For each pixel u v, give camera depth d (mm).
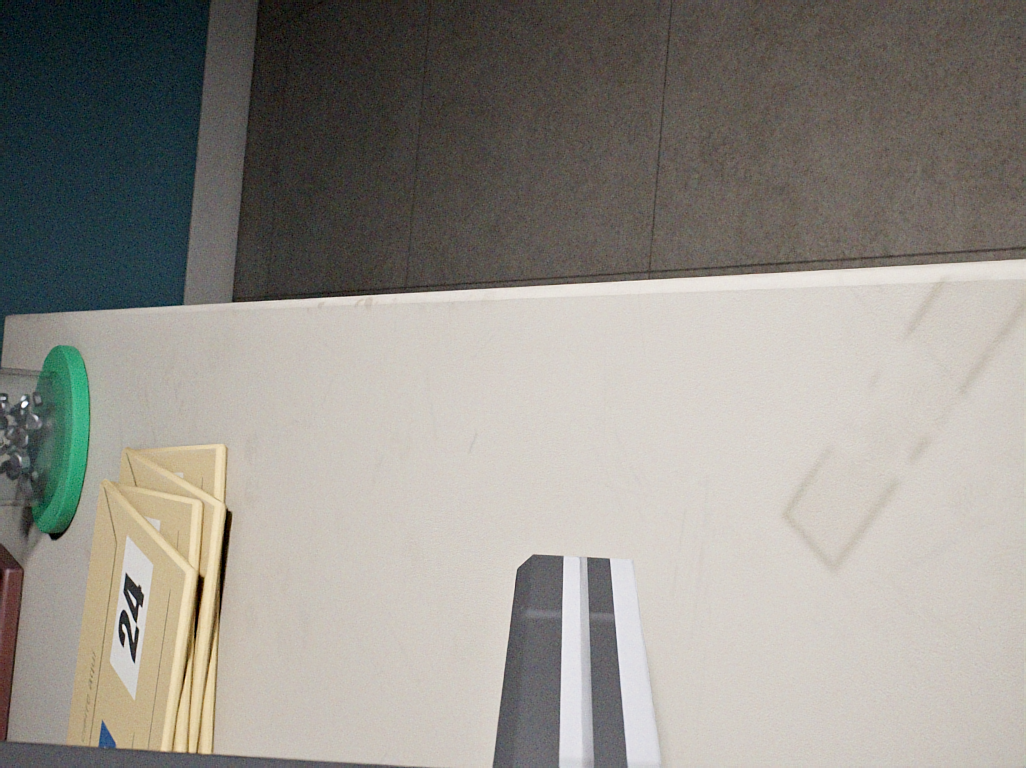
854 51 1075
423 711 241
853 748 150
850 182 1066
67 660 494
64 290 2224
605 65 1397
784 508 163
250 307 346
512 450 221
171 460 384
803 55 1128
